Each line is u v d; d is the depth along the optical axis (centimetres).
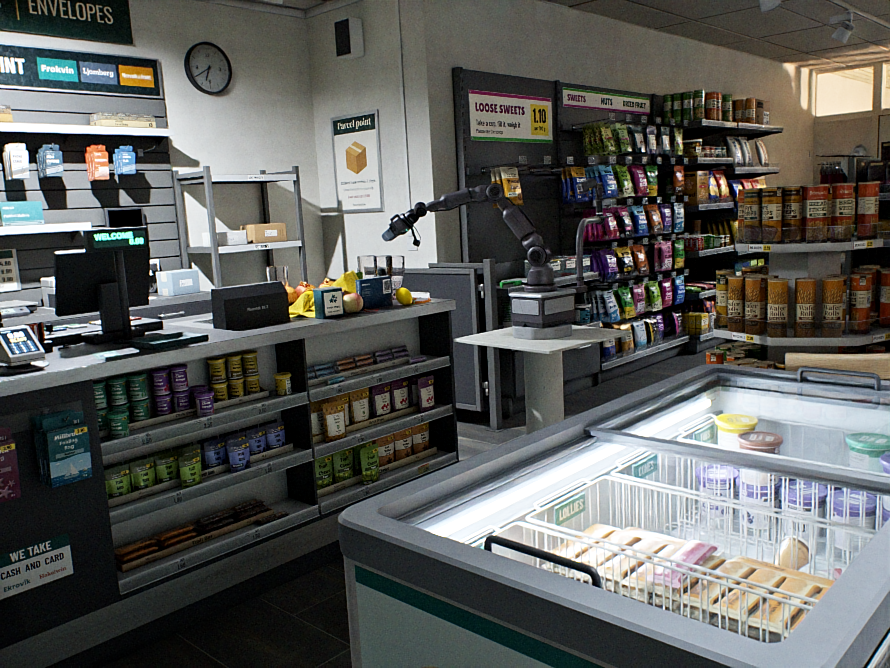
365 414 309.7
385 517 117.1
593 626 87.5
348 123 508.9
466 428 467.5
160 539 251.6
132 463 243.2
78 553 222.5
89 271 258.7
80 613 224.1
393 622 112.6
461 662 103.9
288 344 281.6
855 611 84.3
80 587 223.5
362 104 499.1
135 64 438.9
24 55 397.3
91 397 222.0
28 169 389.1
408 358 326.6
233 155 491.0
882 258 454.7
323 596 271.4
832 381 186.7
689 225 703.6
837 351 340.5
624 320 607.1
